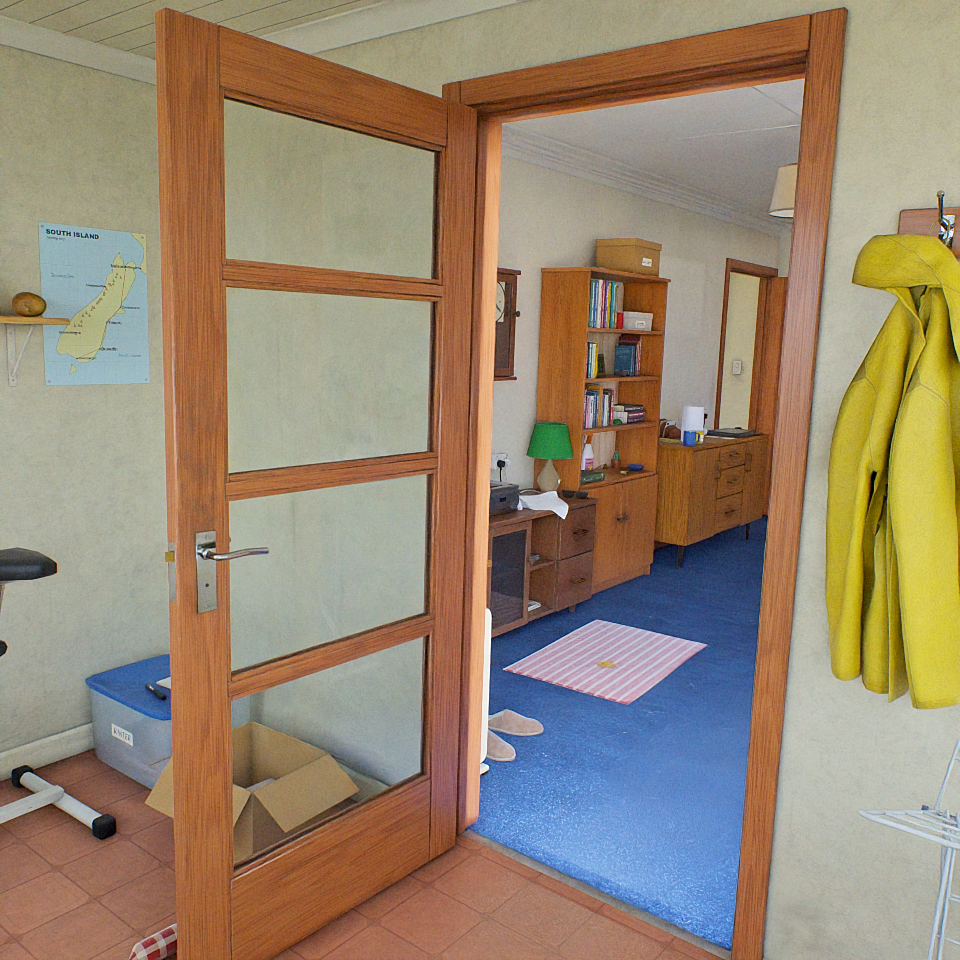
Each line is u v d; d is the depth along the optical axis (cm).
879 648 168.7
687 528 566.0
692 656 417.7
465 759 259.5
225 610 184.4
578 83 204.6
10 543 278.9
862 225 171.7
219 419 177.5
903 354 158.5
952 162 161.2
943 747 172.4
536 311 484.9
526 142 447.6
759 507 661.0
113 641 310.8
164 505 320.0
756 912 198.6
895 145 166.7
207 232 170.3
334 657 209.4
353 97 192.9
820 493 181.9
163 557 322.3
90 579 301.3
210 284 172.2
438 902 230.7
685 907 231.9
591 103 211.1
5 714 284.2
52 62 271.1
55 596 292.4
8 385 272.6
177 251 166.1
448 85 227.7
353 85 192.5
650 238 573.8
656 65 192.5
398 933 218.3
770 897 197.9
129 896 229.0
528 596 431.3
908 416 153.3
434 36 230.8
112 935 214.2
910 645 157.8
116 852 247.9
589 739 327.5
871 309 172.2
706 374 665.6
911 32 163.1
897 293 157.9
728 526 618.6
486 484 253.0
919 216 163.8
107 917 220.7
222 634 184.5
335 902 220.0
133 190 296.3
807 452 182.2
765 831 195.3
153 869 240.7
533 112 221.3
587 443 525.7
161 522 319.9
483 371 245.6
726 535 684.0
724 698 369.5
